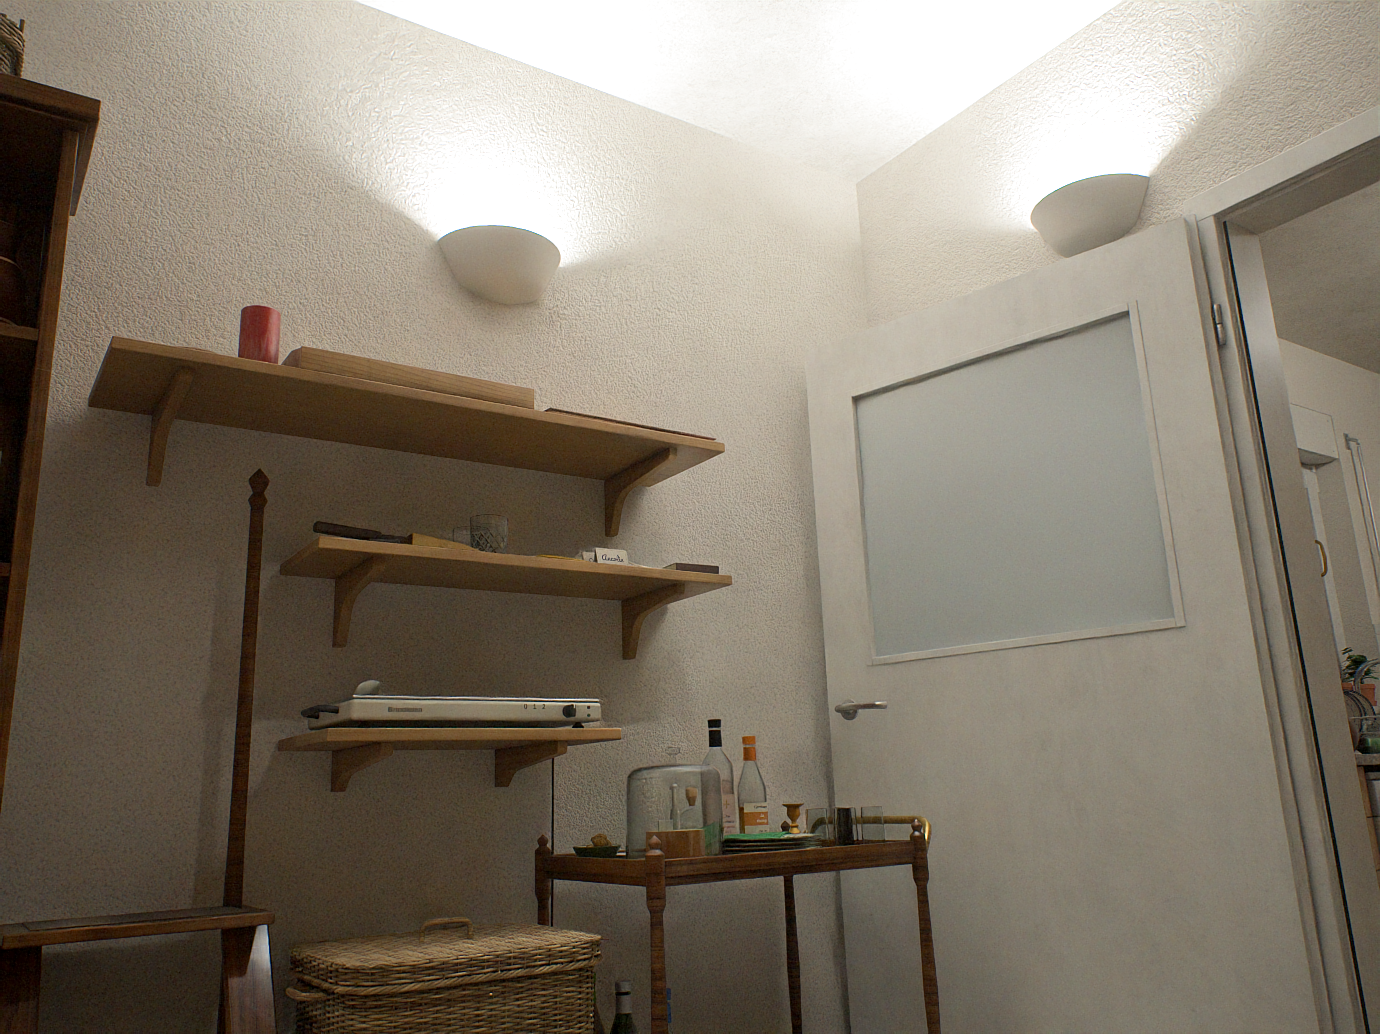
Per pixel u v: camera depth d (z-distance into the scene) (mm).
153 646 2017
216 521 2130
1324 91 2232
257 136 2358
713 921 2541
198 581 2086
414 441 2313
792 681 2834
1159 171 2531
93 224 2129
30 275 2008
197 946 1946
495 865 2283
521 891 2301
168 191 2225
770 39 2759
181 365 1877
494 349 2565
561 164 2800
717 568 2460
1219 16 2448
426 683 2290
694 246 2990
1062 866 2339
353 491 2297
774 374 3047
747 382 2984
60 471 1998
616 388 2735
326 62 2492
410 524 2350
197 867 1975
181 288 2195
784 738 2777
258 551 2077
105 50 2219
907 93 2995
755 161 3200
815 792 2793
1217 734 2177
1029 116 2874
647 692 2583
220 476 2153
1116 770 2296
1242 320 2335
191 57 2317
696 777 2605
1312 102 2250
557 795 2396
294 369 1956
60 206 1780
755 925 2602
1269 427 2289
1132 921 2226
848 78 2922
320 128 2446
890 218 3279
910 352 2809
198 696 2040
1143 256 2438
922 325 2798
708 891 2552
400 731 1913
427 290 2502
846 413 2909
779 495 2955
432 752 2263
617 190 2884
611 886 2418
